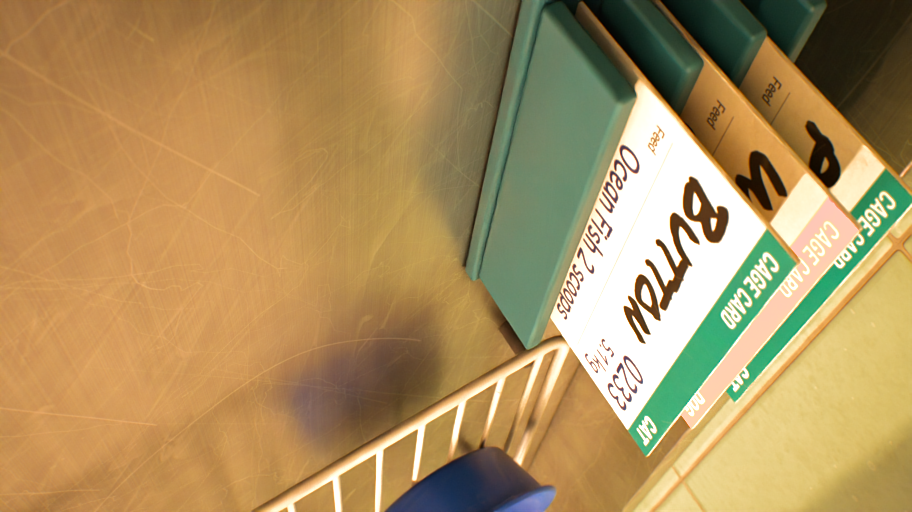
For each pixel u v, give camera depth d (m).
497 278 0.401
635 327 0.345
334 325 0.396
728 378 0.352
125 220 0.266
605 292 0.354
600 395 0.664
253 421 0.426
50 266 0.264
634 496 0.682
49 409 0.321
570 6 0.296
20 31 0.200
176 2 0.217
